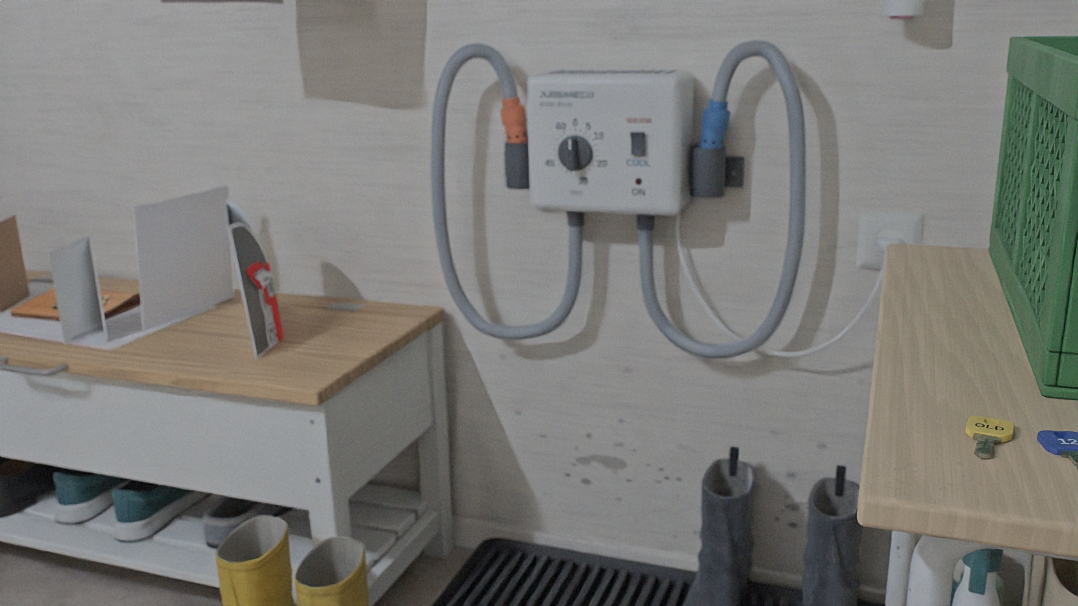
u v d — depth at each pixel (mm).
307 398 1331
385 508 1737
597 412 1658
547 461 1719
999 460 525
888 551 1548
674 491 1649
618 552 1704
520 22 1514
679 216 1513
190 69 1748
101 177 1887
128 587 1719
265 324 1485
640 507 1680
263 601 1312
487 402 1728
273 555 1313
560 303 1553
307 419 1369
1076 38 865
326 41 1639
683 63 1446
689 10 1422
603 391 1643
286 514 1726
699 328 1553
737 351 1472
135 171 1854
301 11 1639
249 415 1412
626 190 1421
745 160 1454
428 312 1654
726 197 1480
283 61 1678
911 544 1019
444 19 1556
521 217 1606
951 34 1313
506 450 1742
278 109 1708
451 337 1716
